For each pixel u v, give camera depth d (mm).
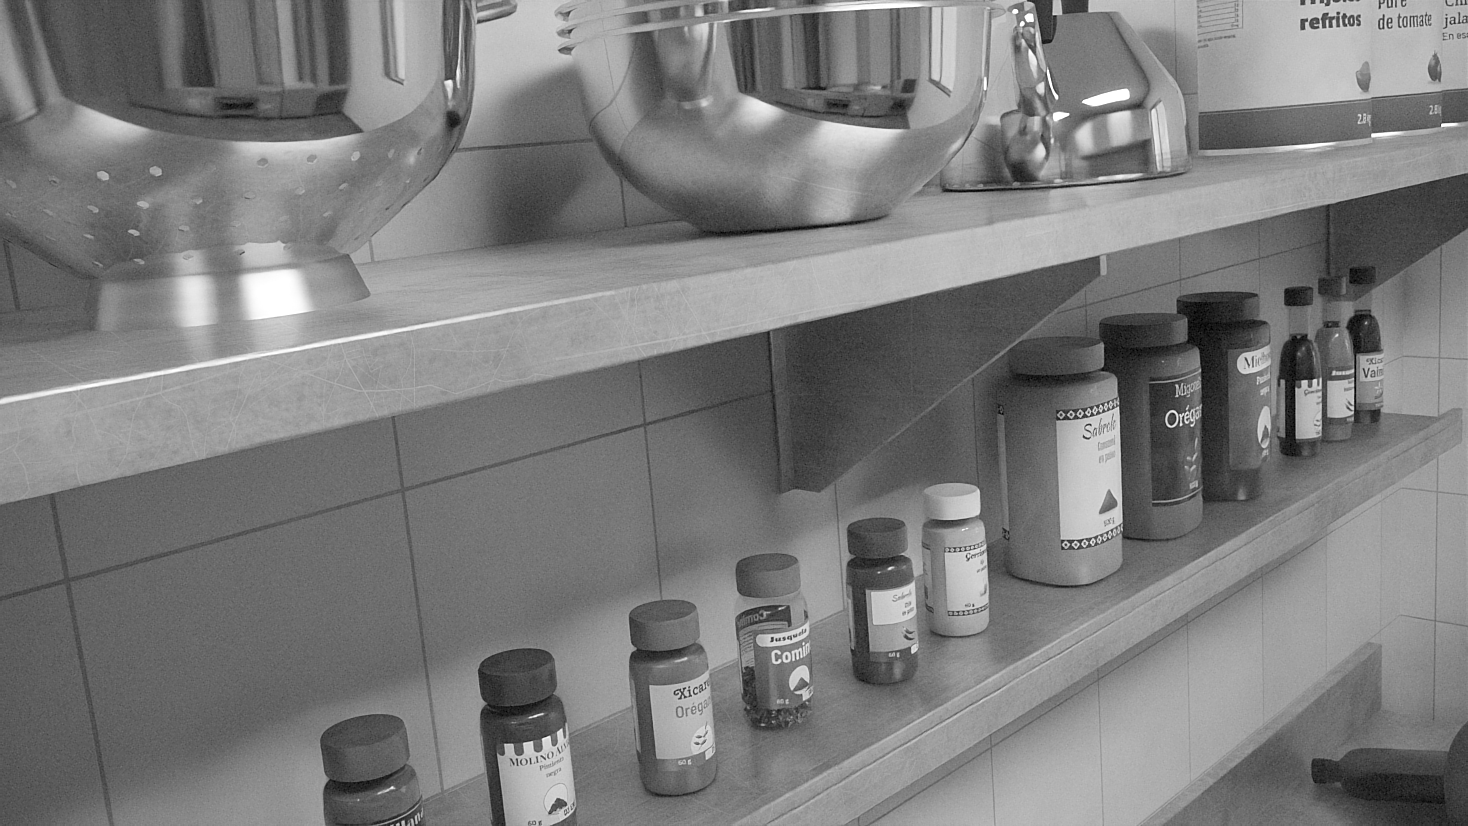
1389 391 2021
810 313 624
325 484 815
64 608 715
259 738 798
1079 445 1147
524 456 917
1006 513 1200
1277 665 1812
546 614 940
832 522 1147
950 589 1073
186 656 763
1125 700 1527
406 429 851
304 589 810
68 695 720
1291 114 1275
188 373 424
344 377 461
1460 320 1984
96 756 732
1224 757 1719
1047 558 1175
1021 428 1168
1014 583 1198
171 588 754
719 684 1030
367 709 847
